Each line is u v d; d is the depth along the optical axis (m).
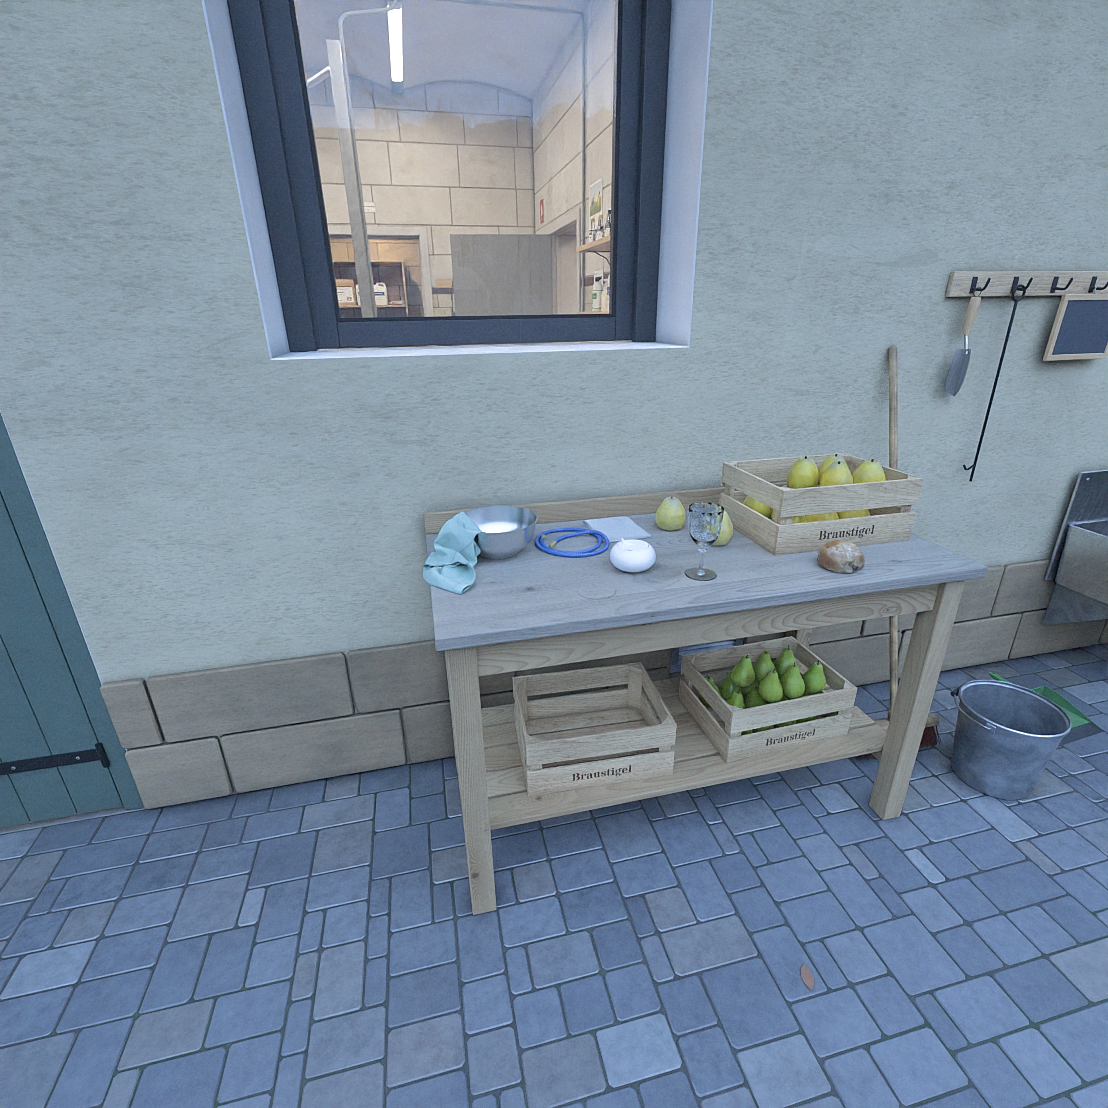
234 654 1.677
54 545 1.464
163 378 1.386
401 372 1.504
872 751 1.685
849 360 1.790
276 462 1.514
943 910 1.456
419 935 1.416
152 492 1.471
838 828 1.688
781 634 2.109
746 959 1.355
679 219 1.630
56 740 1.658
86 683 1.614
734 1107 1.103
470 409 1.579
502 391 1.581
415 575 1.718
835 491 1.436
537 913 1.463
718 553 1.485
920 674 1.521
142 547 1.514
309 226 1.574
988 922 1.425
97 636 1.570
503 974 1.332
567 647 1.247
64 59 1.149
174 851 1.647
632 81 1.625
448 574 1.363
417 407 1.545
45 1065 1.180
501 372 1.562
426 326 1.732
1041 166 1.704
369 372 1.487
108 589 1.532
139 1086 1.146
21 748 1.643
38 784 1.694
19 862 1.624
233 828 1.719
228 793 1.818
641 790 1.543
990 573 2.241
